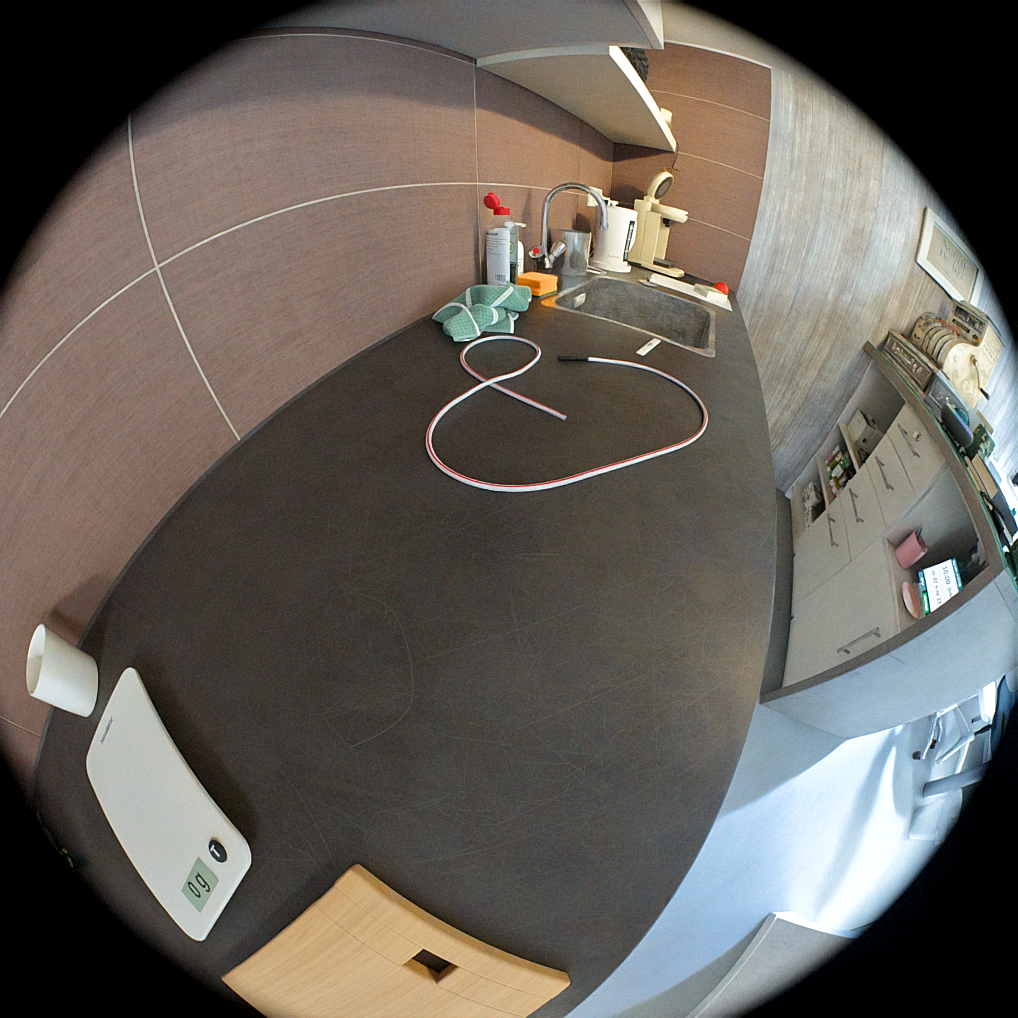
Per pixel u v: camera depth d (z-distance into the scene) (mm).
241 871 88
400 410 369
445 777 162
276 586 237
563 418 348
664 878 109
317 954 58
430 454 314
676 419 359
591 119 478
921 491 387
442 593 236
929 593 361
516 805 151
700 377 430
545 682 198
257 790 141
